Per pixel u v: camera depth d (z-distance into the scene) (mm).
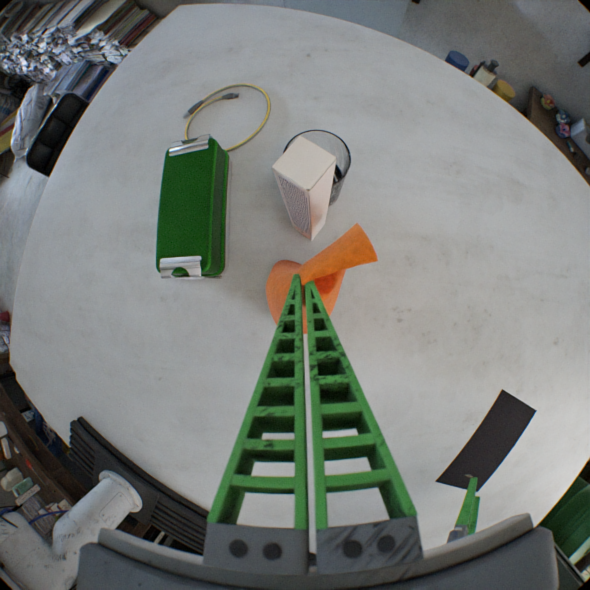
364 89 329
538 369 319
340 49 328
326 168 157
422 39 534
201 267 289
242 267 358
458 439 338
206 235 287
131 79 366
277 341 95
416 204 333
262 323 359
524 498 323
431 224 332
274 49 338
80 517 217
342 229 344
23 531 112
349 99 333
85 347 394
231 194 355
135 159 369
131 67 366
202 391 372
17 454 658
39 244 402
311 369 82
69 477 751
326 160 157
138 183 369
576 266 301
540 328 317
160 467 390
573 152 405
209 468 379
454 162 323
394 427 348
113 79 371
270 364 86
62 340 401
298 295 119
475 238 326
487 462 332
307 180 158
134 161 369
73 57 837
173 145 286
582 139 363
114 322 383
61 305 398
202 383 371
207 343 367
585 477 1028
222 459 375
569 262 303
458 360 335
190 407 375
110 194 376
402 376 344
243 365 364
